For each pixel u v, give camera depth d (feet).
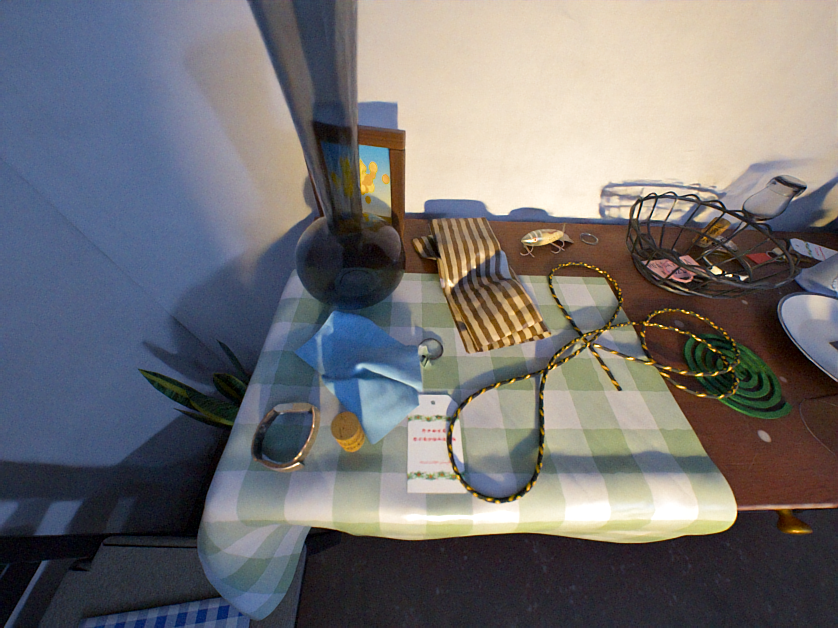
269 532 0.955
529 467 0.835
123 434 2.120
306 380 0.989
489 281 1.259
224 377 2.500
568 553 2.710
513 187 1.555
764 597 2.533
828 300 1.248
